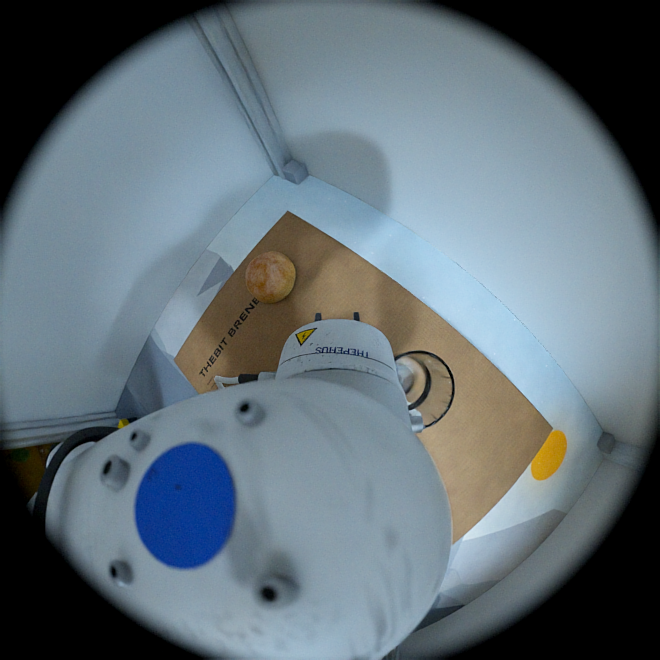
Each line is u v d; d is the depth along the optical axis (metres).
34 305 0.155
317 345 0.126
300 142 0.326
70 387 0.279
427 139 0.180
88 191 0.159
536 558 0.203
